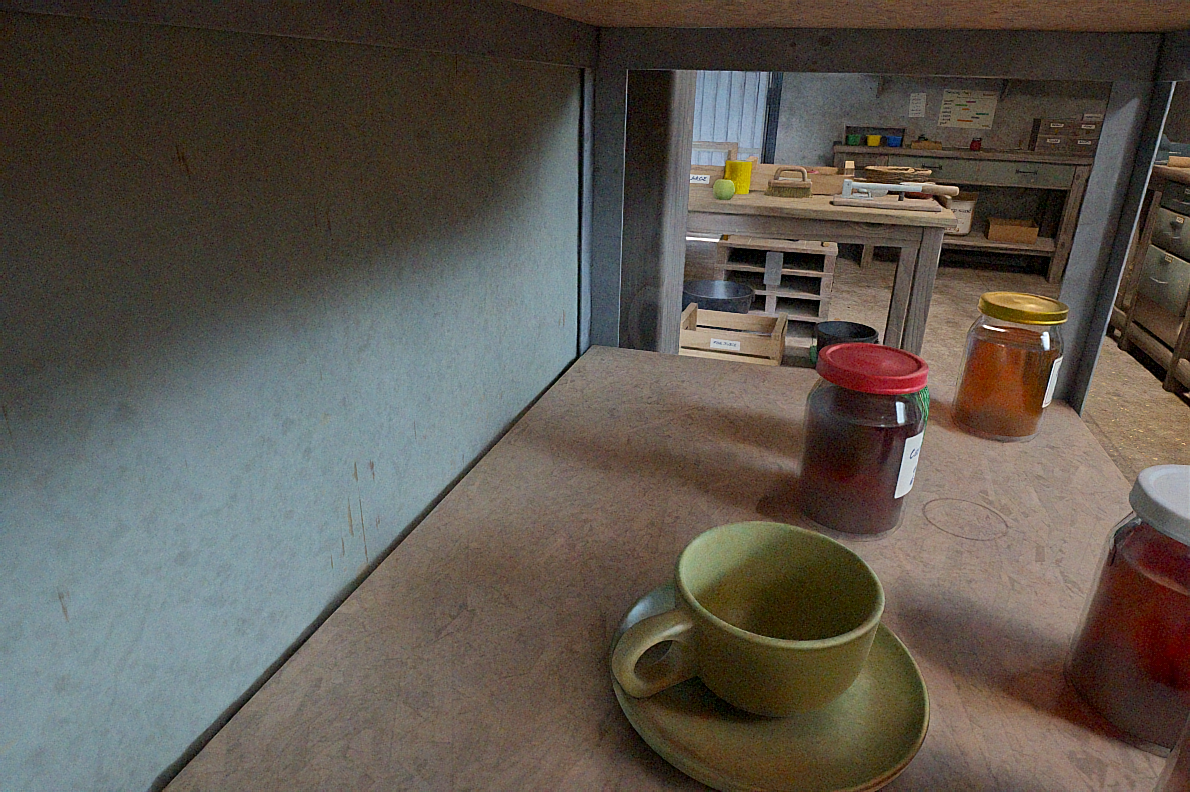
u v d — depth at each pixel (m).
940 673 0.373
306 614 0.401
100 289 0.258
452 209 0.502
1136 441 2.655
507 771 0.315
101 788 0.283
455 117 0.489
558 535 0.485
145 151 0.268
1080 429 0.655
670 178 0.796
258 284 0.333
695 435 0.630
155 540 0.295
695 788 0.309
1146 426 2.781
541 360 0.716
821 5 0.503
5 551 0.236
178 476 0.303
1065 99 5.010
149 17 0.251
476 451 0.594
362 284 0.412
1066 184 4.718
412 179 0.448
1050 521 0.510
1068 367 0.711
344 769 0.314
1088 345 0.691
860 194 2.442
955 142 5.302
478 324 0.567
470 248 0.536
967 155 4.802
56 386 0.246
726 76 5.652
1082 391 0.691
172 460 0.299
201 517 0.318
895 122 5.369
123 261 0.265
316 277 0.372
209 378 0.312
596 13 0.593
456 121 0.491
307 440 0.383
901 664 0.359
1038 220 5.324
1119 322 3.709
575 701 0.353
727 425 0.650
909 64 0.656
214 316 0.311
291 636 0.390
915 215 2.249
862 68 0.668
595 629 0.401
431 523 0.495
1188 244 3.050
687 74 0.812
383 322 0.438
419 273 0.471
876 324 3.961
